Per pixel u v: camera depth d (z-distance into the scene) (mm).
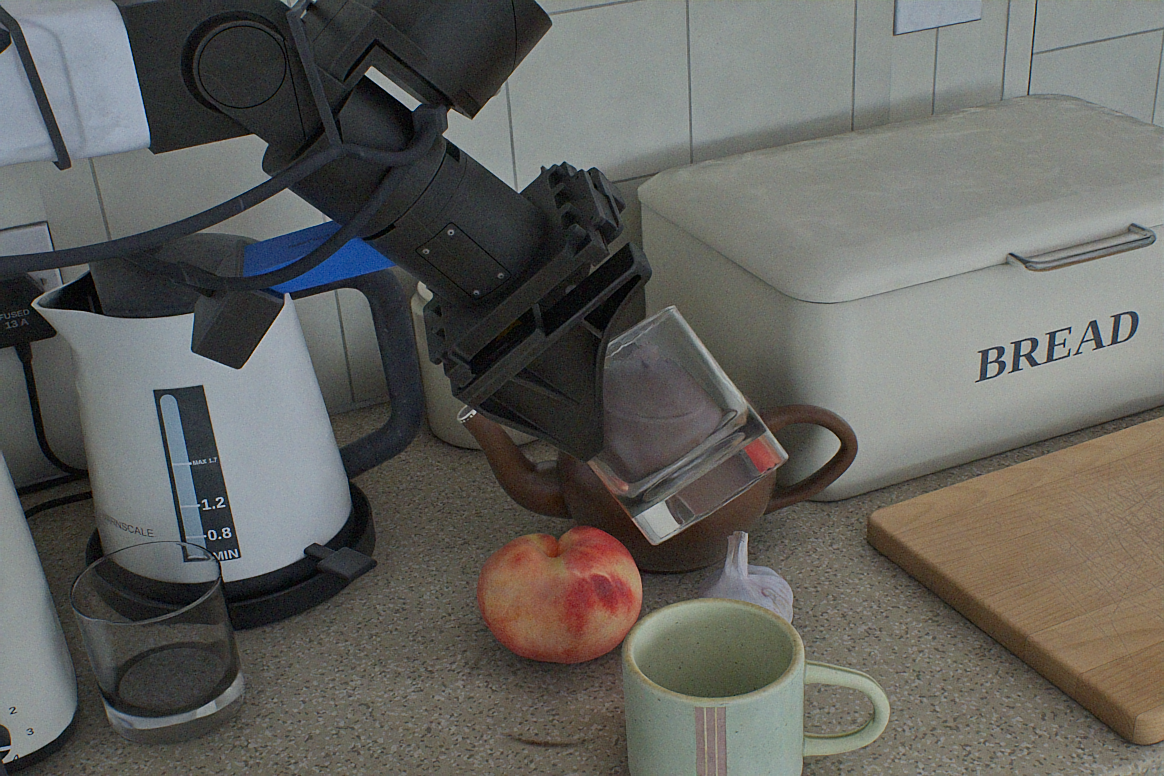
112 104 541
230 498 945
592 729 872
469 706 896
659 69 1213
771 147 1290
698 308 1130
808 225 1057
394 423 1043
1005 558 962
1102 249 1022
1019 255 1020
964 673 898
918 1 1282
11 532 821
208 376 911
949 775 823
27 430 1131
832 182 1128
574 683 910
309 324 1187
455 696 905
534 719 883
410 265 639
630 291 637
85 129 543
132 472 940
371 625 973
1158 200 1072
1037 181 1106
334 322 1195
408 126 613
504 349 652
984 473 1093
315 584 985
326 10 608
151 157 1078
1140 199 1073
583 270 703
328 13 605
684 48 1214
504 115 1176
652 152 1245
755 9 1224
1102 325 1095
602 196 667
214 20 548
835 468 1008
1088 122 1215
